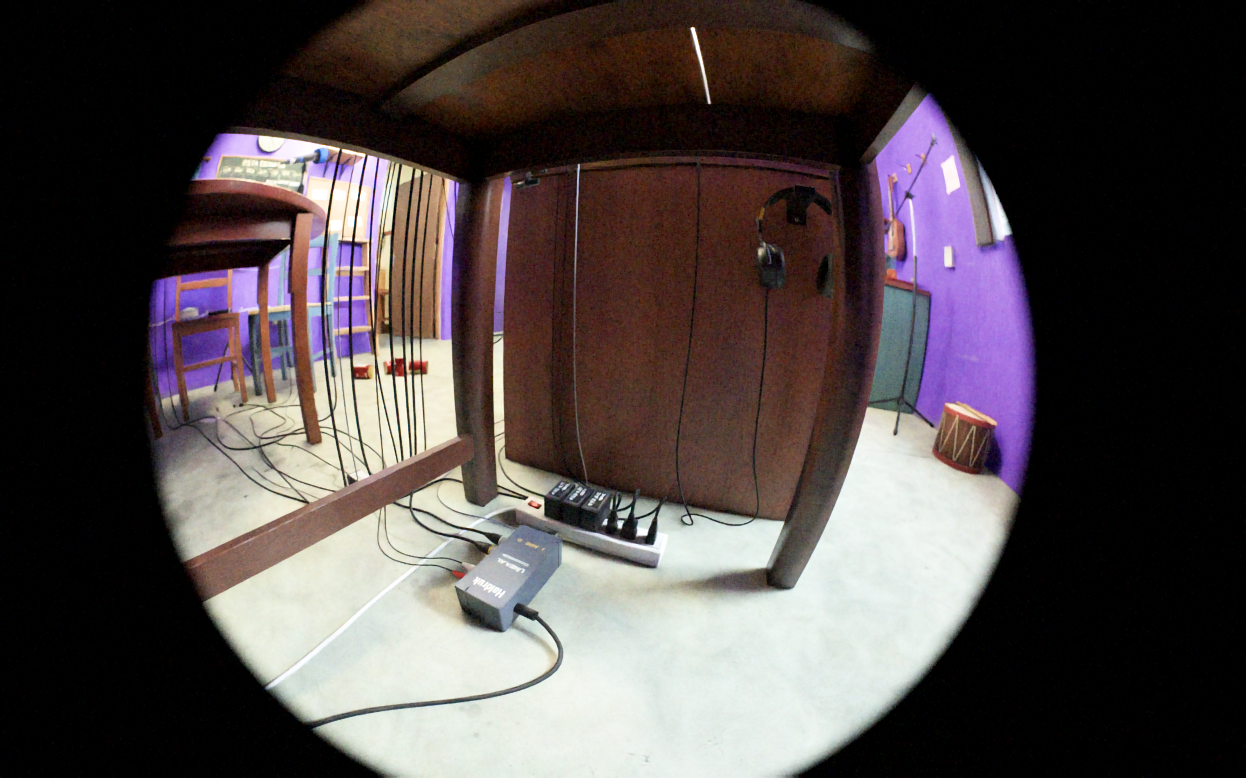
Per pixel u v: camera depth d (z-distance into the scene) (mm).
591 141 390
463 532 536
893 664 175
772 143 297
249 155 919
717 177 515
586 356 701
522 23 170
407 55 192
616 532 529
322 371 1675
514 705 230
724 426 611
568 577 460
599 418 718
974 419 591
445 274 3165
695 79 264
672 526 601
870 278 287
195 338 950
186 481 348
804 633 302
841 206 291
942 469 681
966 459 614
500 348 2865
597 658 311
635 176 577
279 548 232
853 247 288
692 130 334
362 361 2043
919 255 1262
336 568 369
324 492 558
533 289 720
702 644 323
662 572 474
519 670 282
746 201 505
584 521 527
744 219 516
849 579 381
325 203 1706
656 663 300
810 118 261
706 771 133
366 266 2157
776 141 293
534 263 706
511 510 630
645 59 240
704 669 282
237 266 738
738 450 607
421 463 472
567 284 685
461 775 120
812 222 462
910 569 342
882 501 594
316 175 1539
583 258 659
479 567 390
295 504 484
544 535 478
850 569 404
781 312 526
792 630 314
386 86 240
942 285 1041
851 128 238
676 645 327
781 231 492
